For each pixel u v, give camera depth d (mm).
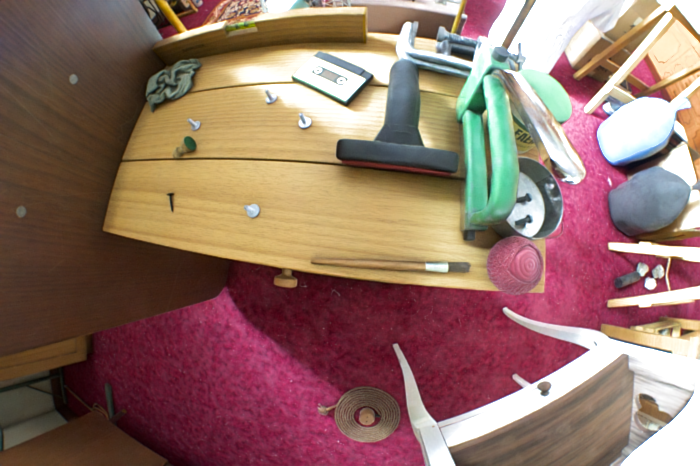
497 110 160
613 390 229
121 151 247
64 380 611
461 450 225
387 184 241
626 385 229
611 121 756
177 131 256
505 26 736
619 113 691
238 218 234
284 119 255
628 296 740
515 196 154
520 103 117
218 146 250
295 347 721
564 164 88
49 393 474
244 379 695
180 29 268
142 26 194
